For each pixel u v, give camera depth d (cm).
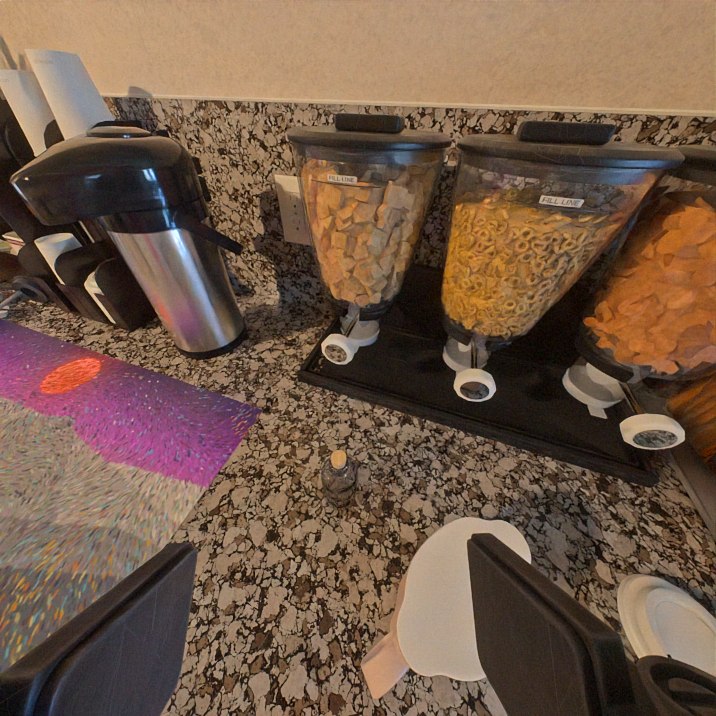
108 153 27.3
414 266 44.5
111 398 40.6
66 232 55.4
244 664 21.6
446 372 45.3
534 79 29.8
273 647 22.3
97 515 29.0
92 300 53.4
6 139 44.9
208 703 20.1
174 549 6.7
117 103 45.7
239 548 27.3
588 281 39.2
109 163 27.4
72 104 39.3
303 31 33.5
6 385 41.8
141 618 5.1
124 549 26.9
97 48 42.8
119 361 46.5
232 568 26.1
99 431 36.5
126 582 5.4
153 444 35.3
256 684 20.9
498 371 45.8
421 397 41.1
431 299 46.7
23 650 21.8
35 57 36.2
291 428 37.8
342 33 32.5
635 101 28.4
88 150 26.9
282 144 41.1
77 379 43.2
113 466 33.0
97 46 42.7
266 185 46.2
